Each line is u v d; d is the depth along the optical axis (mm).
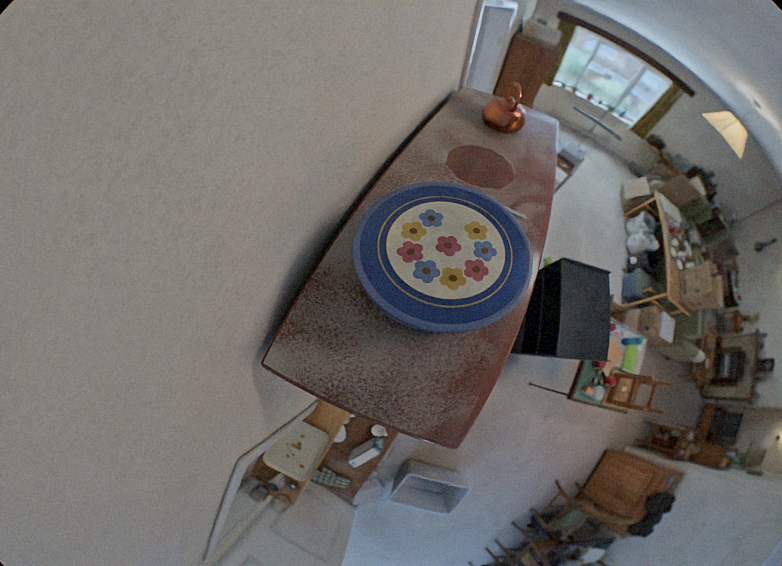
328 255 340
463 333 308
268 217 219
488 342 304
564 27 1107
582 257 2190
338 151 263
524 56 930
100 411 77
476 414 277
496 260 247
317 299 322
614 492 998
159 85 51
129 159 65
